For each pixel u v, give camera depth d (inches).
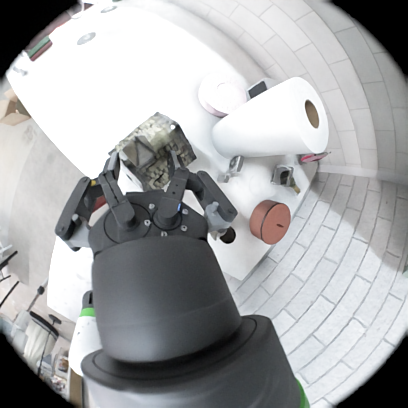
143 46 7.59
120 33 5.77
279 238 15.84
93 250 2.47
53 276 9.00
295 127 4.81
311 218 18.25
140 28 6.30
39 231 30.72
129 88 8.88
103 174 3.88
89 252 10.55
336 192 16.52
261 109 6.03
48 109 5.94
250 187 15.35
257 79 12.58
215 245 15.47
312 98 4.85
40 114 5.59
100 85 7.69
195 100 11.22
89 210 3.74
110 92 8.34
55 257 9.01
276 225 14.98
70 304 10.17
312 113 5.50
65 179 33.13
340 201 15.25
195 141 12.24
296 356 7.33
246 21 6.34
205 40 9.24
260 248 18.23
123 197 3.34
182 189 4.11
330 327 7.23
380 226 8.25
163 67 9.22
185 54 9.34
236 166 11.06
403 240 4.50
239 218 15.75
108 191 3.32
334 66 5.47
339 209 14.85
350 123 9.42
